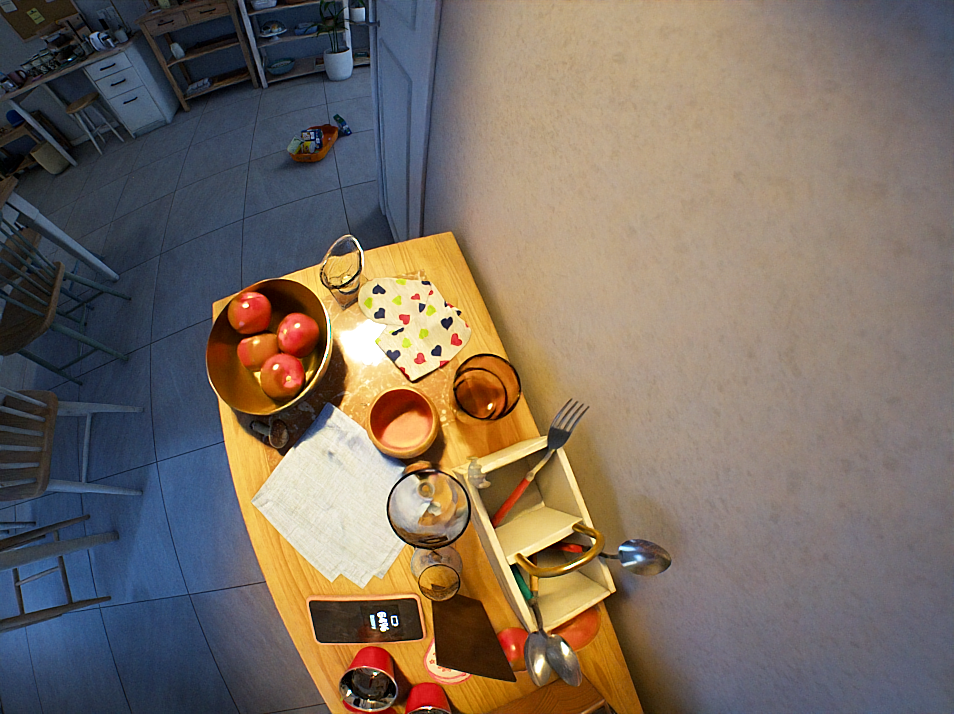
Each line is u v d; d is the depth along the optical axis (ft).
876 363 0.214
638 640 0.952
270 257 4.257
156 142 4.878
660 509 0.751
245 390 1.144
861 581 0.218
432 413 1.140
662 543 0.756
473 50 0.865
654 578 0.811
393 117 2.416
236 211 4.459
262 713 1.975
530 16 0.554
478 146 1.148
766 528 0.411
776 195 0.296
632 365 0.760
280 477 1.092
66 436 2.529
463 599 1.025
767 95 0.239
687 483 0.636
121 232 3.883
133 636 1.893
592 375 0.952
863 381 0.234
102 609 1.880
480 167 1.203
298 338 1.141
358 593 1.000
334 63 5.872
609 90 0.493
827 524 0.287
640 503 0.842
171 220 4.177
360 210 4.814
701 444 0.578
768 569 0.398
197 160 4.794
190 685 1.871
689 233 0.481
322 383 1.278
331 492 1.123
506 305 1.430
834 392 0.279
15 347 1.639
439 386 1.363
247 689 2.073
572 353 1.029
